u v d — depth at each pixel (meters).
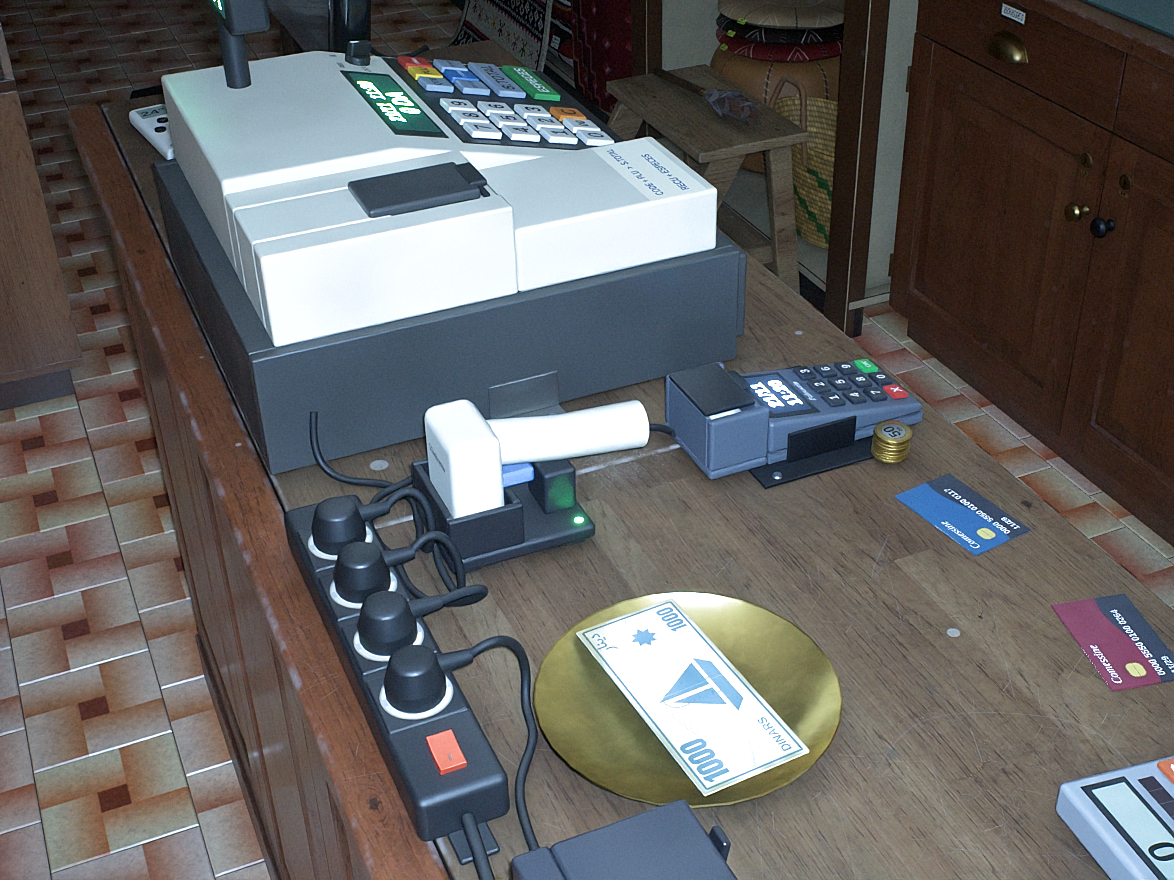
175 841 2.059
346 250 1.102
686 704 0.916
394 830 0.864
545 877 0.720
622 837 0.740
